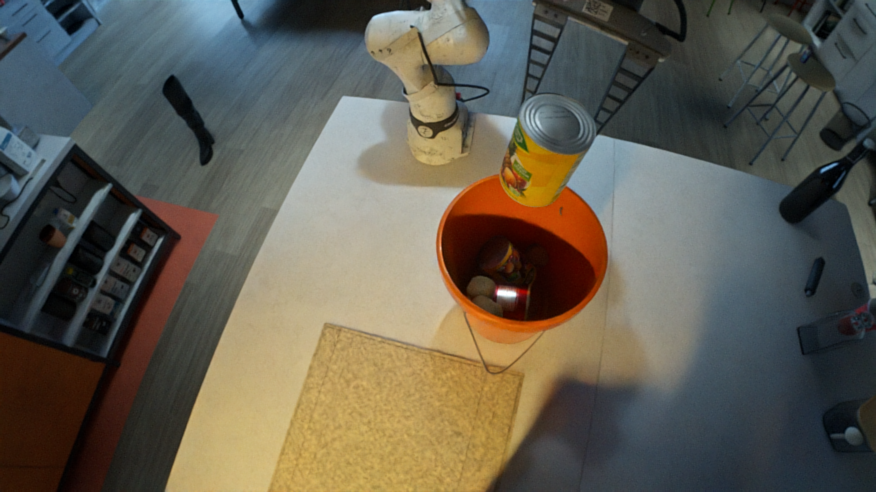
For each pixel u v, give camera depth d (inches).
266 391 29.25
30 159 45.57
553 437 26.61
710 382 27.23
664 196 35.71
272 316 32.29
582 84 94.16
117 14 149.49
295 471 26.11
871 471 21.60
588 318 30.68
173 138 95.52
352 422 27.81
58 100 96.30
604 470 25.11
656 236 33.73
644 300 31.00
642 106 89.87
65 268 56.93
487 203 26.20
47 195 51.09
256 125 94.13
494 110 90.58
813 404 25.08
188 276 74.55
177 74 111.35
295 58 107.09
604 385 28.08
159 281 74.40
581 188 36.59
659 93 92.18
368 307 32.27
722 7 116.20
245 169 87.13
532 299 30.15
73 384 54.41
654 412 26.70
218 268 75.02
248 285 33.79
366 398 28.64
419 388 28.82
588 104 90.53
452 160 38.85
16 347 43.41
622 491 24.23
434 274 33.33
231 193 84.02
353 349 30.49
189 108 79.59
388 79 98.40
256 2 130.04
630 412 26.91
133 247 69.45
